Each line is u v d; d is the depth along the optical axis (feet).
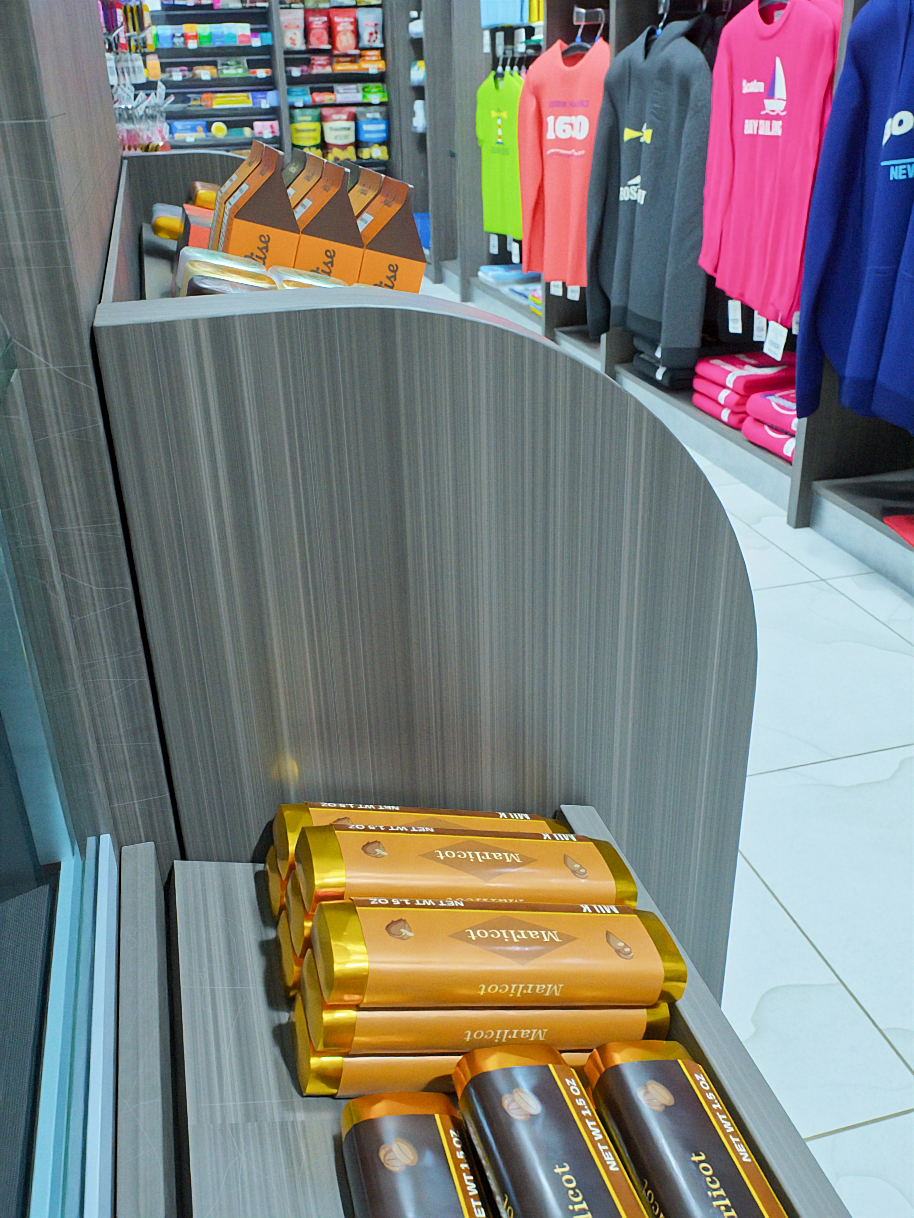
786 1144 1.009
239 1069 1.086
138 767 1.297
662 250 10.109
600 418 1.258
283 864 1.264
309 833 1.188
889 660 6.760
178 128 19.457
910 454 8.661
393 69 19.516
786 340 10.833
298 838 1.202
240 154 20.071
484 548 1.291
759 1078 1.081
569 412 1.245
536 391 1.224
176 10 19.166
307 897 1.133
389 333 1.154
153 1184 0.916
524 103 12.409
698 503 1.340
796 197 8.018
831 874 5.005
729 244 9.059
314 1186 0.985
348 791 1.389
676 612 1.401
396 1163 0.961
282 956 1.206
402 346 1.163
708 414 10.231
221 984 1.185
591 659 1.398
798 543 8.435
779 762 5.817
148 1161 0.936
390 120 20.181
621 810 1.520
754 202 8.635
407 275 1.651
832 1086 3.970
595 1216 0.888
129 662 1.237
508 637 1.352
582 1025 1.117
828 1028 4.209
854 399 7.152
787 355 10.235
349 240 1.608
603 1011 1.129
